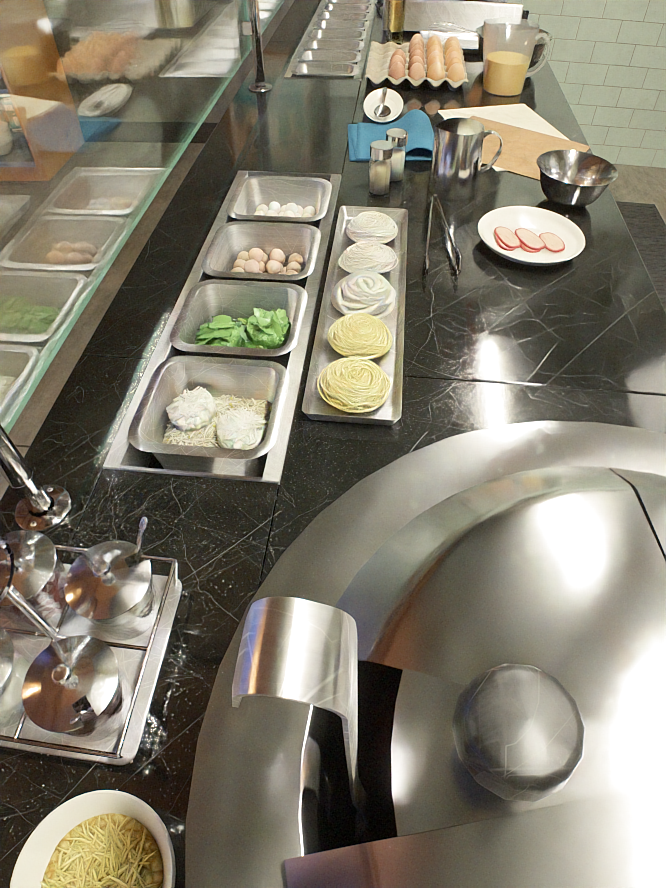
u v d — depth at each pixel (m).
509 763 0.130
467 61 1.506
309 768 0.192
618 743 0.161
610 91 2.812
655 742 0.160
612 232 0.939
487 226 0.921
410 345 0.754
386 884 0.150
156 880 0.364
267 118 1.246
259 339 0.800
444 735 0.170
